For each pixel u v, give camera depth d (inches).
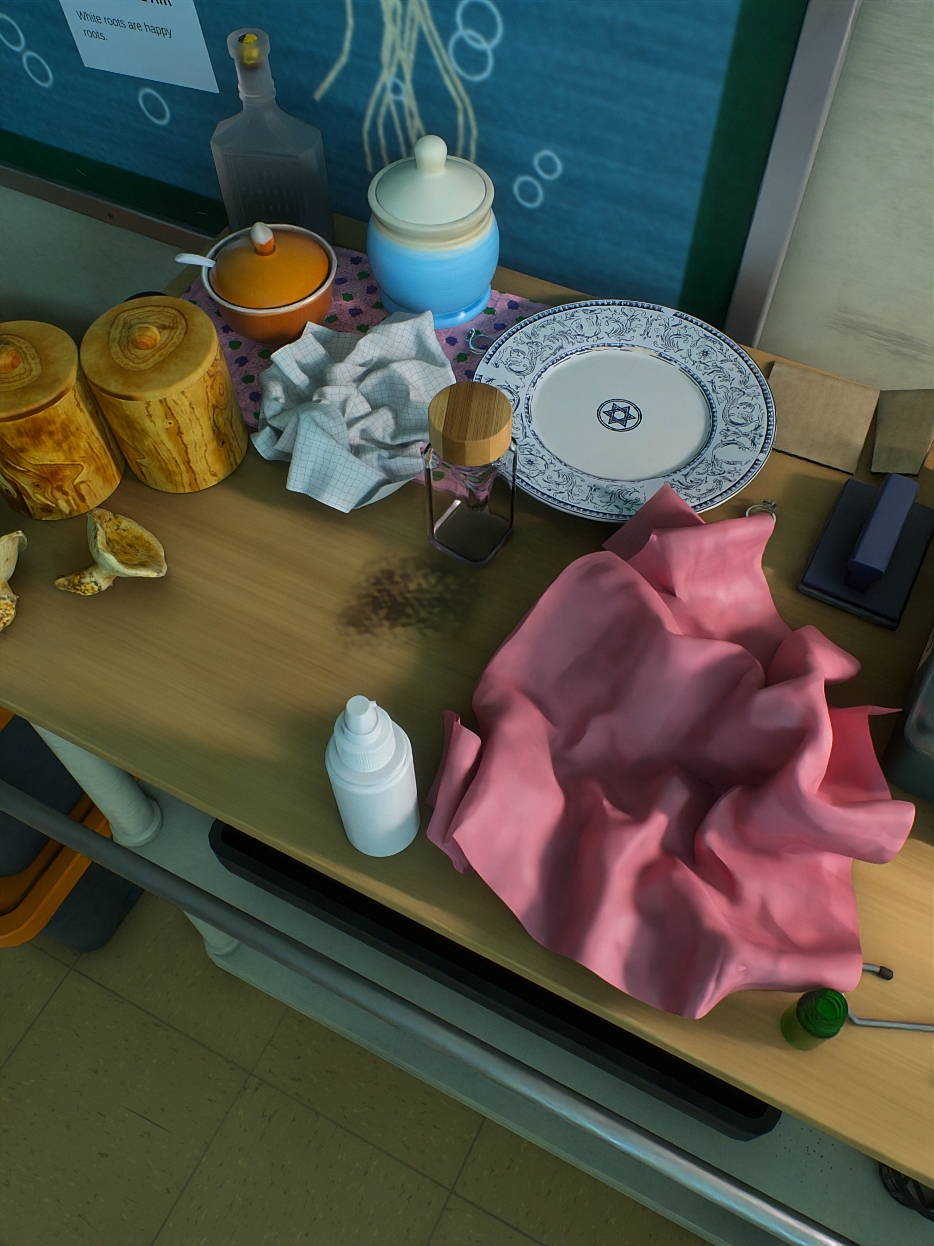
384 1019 22.42
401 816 20.34
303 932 37.72
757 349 32.66
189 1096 53.06
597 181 30.00
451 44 28.80
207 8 31.73
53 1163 51.41
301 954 22.99
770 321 31.62
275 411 27.29
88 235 44.55
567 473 26.94
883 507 24.98
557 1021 32.56
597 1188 50.67
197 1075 53.61
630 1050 34.28
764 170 27.04
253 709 23.72
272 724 23.51
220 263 28.91
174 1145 51.82
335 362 29.64
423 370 28.46
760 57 25.18
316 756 23.06
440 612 25.17
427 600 25.36
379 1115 52.52
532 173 30.84
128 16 33.35
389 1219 50.00
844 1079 19.33
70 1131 52.20
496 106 29.65
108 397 24.21
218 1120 52.44
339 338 30.14
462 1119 52.40
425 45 29.21
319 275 28.90
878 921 20.96
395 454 27.40
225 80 33.60
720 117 26.81
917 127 25.28
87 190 41.21
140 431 25.04
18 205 45.25
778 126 25.92
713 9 24.83
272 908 38.21
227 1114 52.59
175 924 57.95
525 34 27.56
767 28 24.59
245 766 22.94
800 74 24.69
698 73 26.19
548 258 33.03
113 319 25.05
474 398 22.74
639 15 25.76
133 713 23.68
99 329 24.89
